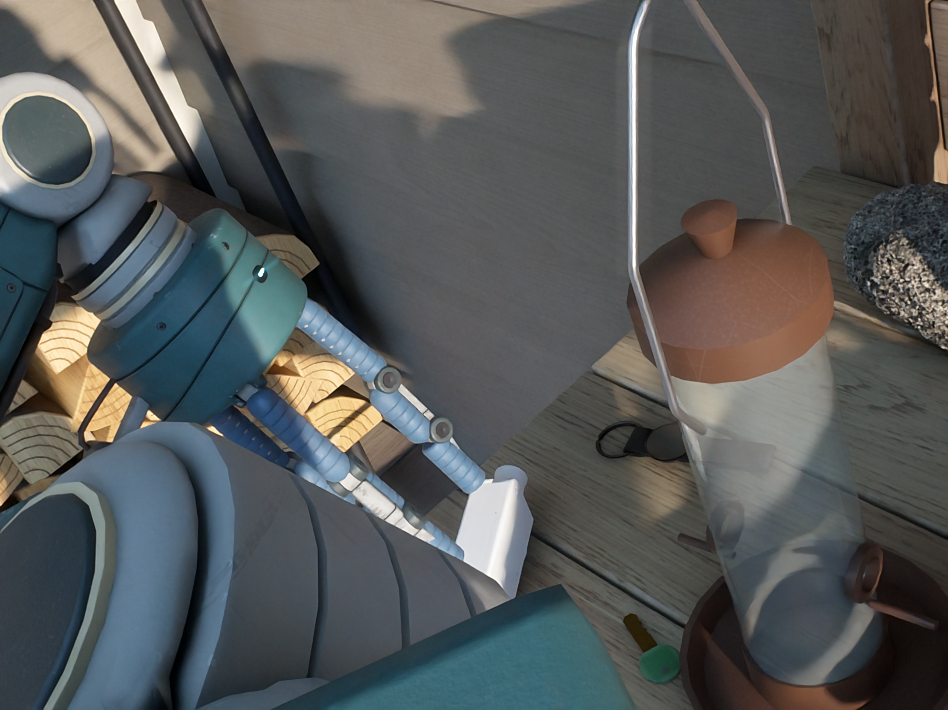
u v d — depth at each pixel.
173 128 2.083
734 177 1.227
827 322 0.537
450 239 1.753
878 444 0.800
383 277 2.003
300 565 0.242
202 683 0.221
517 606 0.161
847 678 0.659
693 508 0.809
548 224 1.531
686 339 0.528
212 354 0.651
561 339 1.707
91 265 0.649
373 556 0.261
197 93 2.076
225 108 2.028
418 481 2.250
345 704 0.157
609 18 1.215
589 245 1.492
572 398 0.913
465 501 0.873
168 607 0.227
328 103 1.769
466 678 0.155
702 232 0.523
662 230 1.375
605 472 0.853
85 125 0.638
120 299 0.654
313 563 0.245
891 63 0.906
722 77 1.166
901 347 0.852
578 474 0.859
